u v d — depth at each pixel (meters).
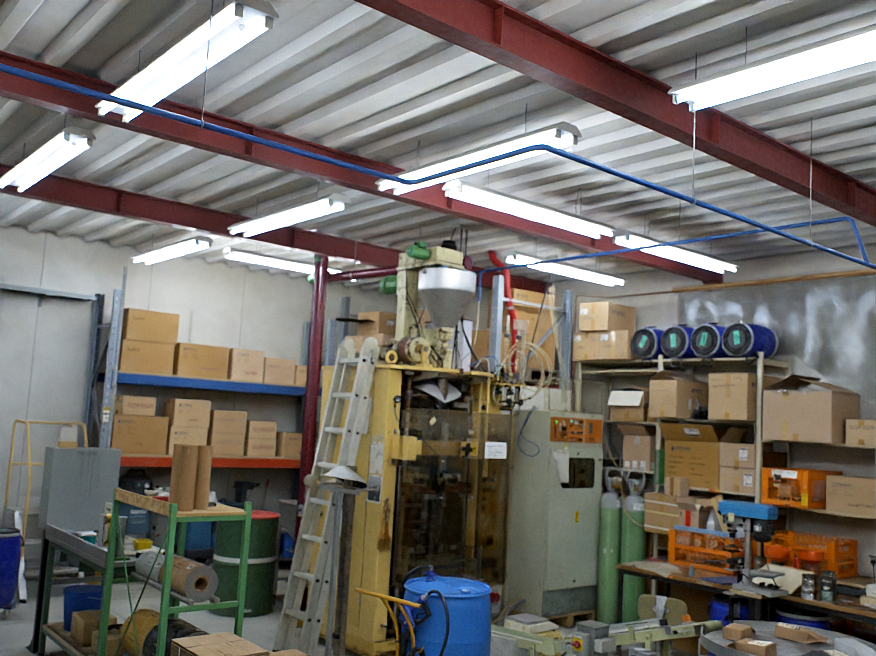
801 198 6.099
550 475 7.743
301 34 3.928
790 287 7.706
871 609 5.684
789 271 7.730
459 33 3.303
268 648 6.584
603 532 8.003
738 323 7.351
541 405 8.500
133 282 9.398
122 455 8.586
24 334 8.651
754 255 7.898
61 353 8.874
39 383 8.722
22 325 8.643
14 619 7.012
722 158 4.607
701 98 3.718
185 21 3.764
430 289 6.835
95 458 6.449
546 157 5.408
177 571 4.732
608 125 4.748
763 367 7.263
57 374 8.839
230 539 7.599
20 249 8.664
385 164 5.708
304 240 7.939
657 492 7.845
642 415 8.134
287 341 10.614
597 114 4.711
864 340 7.145
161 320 8.986
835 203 5.346
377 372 6.621
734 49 3.776
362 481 5.878
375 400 6.599
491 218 6.396
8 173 5.632
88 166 6.325
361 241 8.440
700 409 7.574
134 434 8.728
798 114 4.431
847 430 6.670
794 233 7.019
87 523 6.390
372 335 9.816
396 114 4.792
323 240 8.075
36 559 8.625
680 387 7.703
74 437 6.415
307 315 10.819
